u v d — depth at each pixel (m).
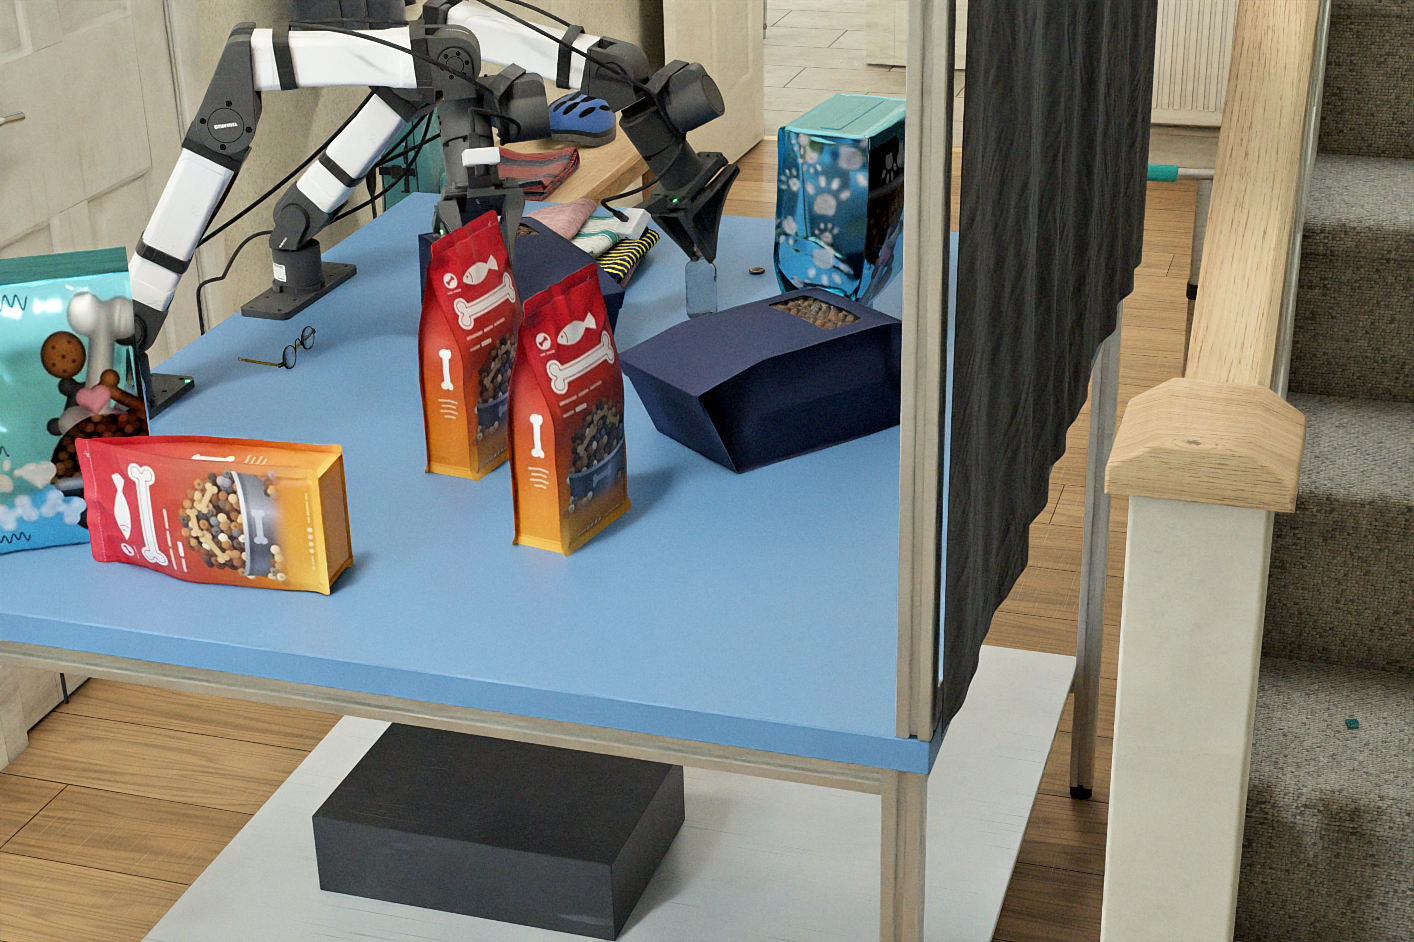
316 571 2.010
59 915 3.037
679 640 1.925
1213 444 1.348
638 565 2.063
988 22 1.629
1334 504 2.221
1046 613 3.801
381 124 2.654
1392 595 2.260
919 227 1.583
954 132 6.728
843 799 2.853
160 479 2.004
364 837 2.630
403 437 2.362
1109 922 1.526
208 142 2.278
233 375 2.544
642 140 2.578
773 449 2.276
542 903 2.588
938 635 1.740
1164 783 1.467
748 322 2.311
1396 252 2.338
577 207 2.893
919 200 1.573
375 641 1.935
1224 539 1.381
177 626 1.969
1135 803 1.480
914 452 1.657
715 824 2.805
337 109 4.280
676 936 2.586
